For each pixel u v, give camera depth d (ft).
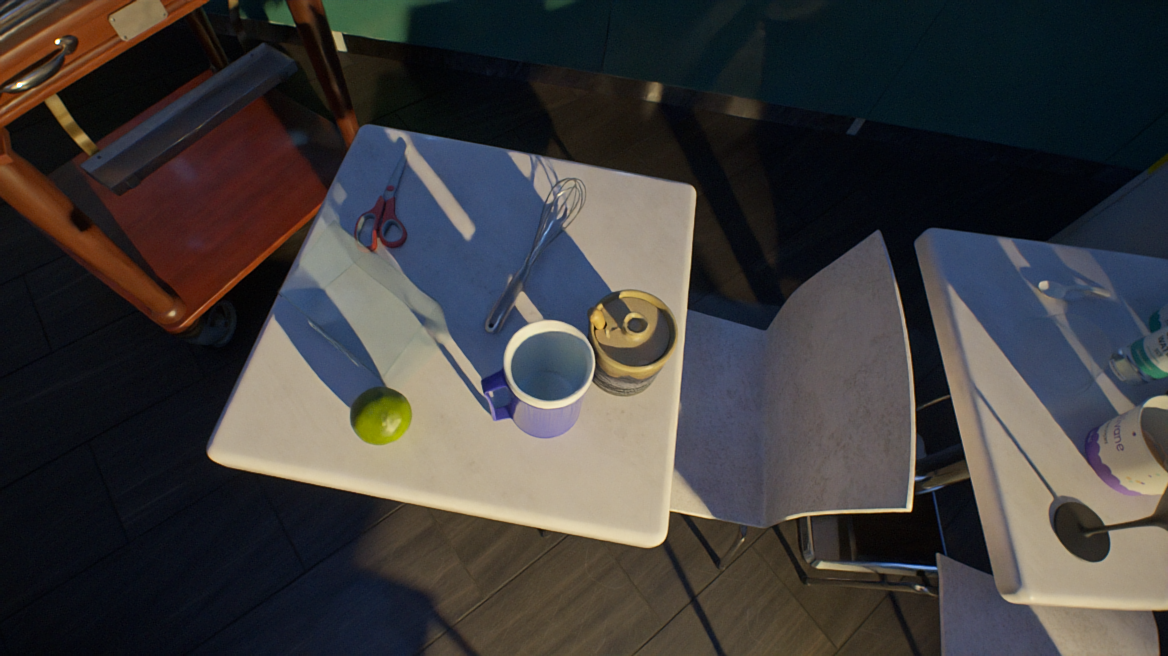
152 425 4.590
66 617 3.923
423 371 2.369
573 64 6.470
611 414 2.356
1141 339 2.557
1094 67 5.617
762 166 6.536
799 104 6.539
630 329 2.150
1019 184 6.804
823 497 2.661
